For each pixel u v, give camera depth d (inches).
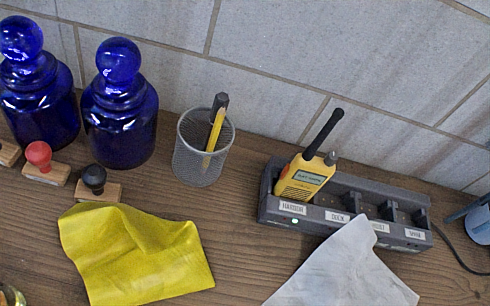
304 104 21.55
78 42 19.18
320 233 20.46
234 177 21.78
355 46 17.46
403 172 26.28
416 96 19.67
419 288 20.90
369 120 21.96
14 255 15.53
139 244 14.80
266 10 16.40
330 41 17.43
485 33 15.52
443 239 23.74
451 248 23.30
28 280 15.13
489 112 19.80
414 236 20.52
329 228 19.56
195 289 16.93
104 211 15.46
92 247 16.41
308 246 20.51
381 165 25.87
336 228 19.59
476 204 21.90
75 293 15.49
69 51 19.82
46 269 15.66
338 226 19.50
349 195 21.15
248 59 19.12
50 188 17.95
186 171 19.48
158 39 18.56
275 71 19.62
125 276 15.15
